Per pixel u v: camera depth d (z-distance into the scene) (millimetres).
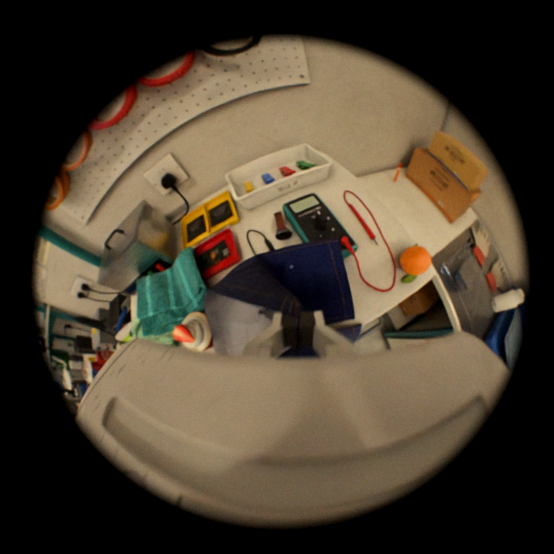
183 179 299
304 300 244
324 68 122
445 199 342
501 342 150
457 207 304
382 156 433
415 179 432
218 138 253
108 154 121
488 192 206
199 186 348
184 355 57
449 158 225
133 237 204
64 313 300
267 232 303
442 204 369
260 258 242
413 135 322
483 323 241
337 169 329
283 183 290
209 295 210
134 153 166
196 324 214
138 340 62
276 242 292
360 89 174
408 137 335
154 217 276
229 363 54
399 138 345
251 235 308
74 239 192
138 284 260
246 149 309
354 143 365
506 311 167
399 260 236
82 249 223
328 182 318
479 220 332
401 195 449
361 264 249
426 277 216
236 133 258
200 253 320
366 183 491
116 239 232
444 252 355
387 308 219
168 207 351
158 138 173
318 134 319
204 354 59
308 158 342
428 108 167
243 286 150
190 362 53
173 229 348
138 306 234
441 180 312
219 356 58
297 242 283
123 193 231
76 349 330
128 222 236
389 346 940
